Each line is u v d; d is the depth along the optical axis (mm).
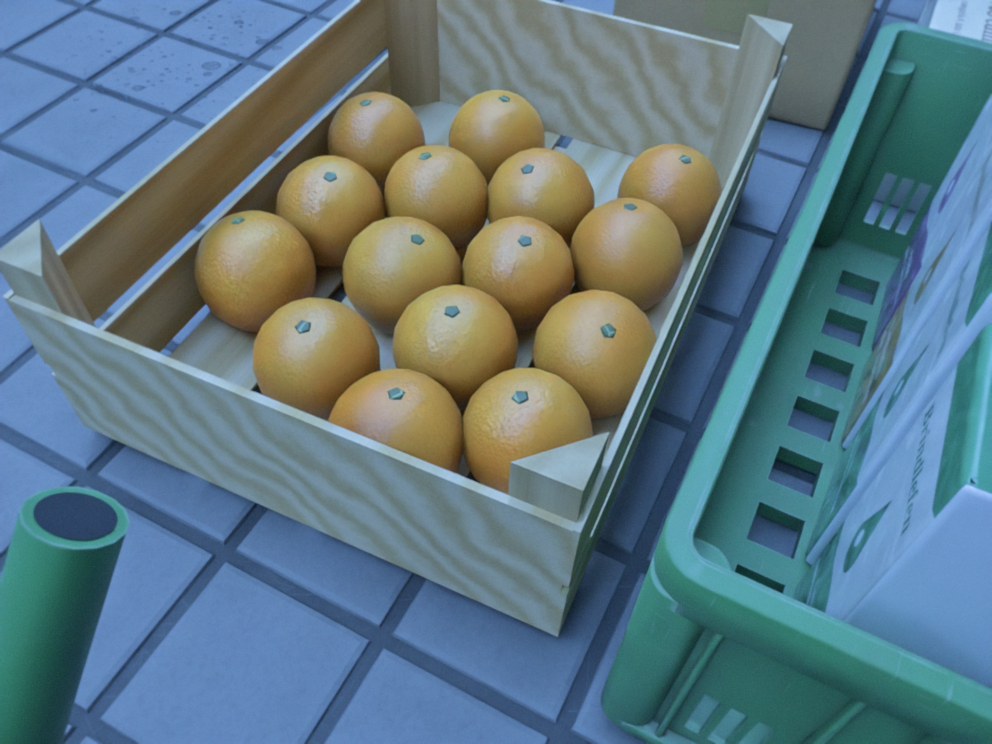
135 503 463
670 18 681
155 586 429
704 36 682
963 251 361
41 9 802
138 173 645
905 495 279
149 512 459
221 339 528
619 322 453
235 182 531
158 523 455
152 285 490
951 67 482
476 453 422
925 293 404
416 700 396
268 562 440
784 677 285
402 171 539
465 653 411
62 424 492
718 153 622
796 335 537
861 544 315
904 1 863
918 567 258
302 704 393
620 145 661
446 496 351
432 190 531
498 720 391
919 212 553
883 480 321
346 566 439
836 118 725
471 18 636
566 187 537
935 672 239
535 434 408
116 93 719
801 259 350
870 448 374
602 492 360
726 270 592
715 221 448
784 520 458
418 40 657
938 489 245
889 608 280
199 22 793
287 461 395
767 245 611
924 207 548
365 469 366
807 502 457
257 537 449
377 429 403
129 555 439
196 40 774
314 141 600
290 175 538
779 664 280
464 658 410
